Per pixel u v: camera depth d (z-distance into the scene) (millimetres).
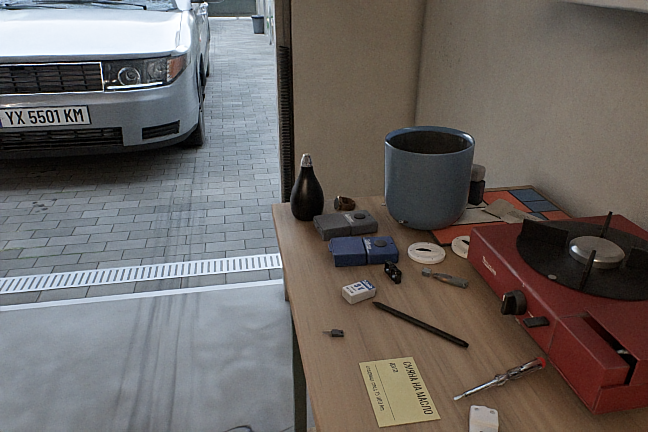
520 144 1207
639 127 851
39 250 2557
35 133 3186
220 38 9260
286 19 1683
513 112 1226
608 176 930
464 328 705
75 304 2162
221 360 1867
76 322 2056
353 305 750
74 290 2253
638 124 852
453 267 844
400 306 748
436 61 1653
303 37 1689
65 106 2950
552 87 1071
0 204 3027
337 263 839
